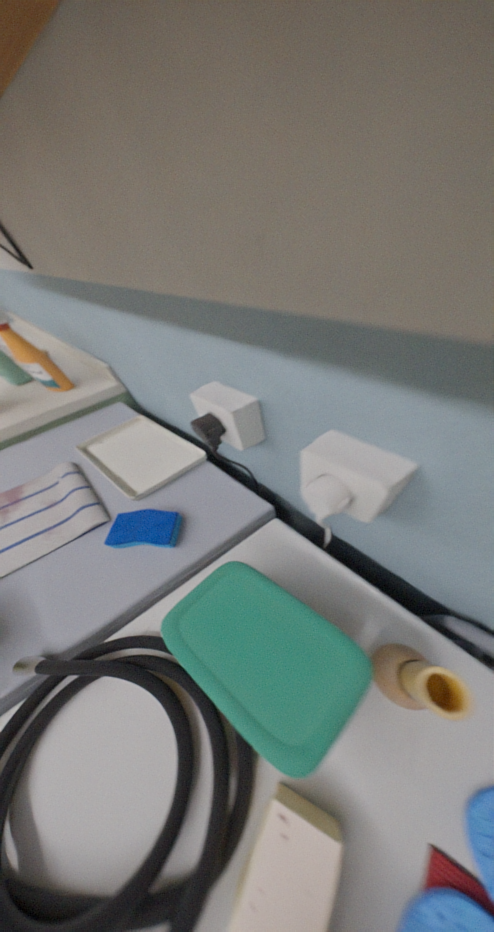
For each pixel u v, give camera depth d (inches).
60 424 28.07
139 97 5.97
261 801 8.91
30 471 22.65
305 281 6.43
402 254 4.81
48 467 22.75
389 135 3.92
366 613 12.41
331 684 8.73
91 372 31.59
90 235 11.63
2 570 16.02
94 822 9.00
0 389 31.14
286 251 6.22
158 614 13.42
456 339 5.18
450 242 4.28
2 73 7.62
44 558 16.48
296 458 13.58
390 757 9.26
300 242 5.86
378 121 3.89
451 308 4.88
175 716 10.23
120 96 6.25
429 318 5.23
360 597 12.91
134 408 32.10
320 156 4.61
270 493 21.13
